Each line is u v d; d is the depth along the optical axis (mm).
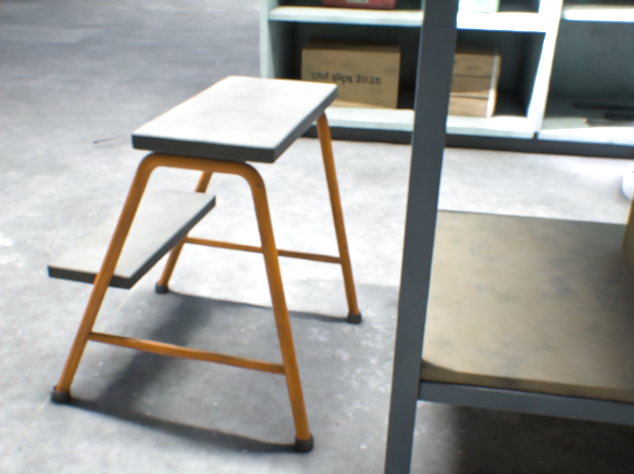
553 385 885
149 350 1093
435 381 911
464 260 1184
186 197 1358
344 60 2528
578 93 2816
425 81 750
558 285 1111
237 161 942
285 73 2768
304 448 1073
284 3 2600
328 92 1185
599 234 1289
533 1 2590
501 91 2861
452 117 2501
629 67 2747
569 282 1120
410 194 803
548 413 897
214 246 1429
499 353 938
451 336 973
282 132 969
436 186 795
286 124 1005
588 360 927
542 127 2406
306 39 2901
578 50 2752
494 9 2429
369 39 2739
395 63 2513
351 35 2866
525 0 2710
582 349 950
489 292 1086
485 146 2452
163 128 976
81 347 1124
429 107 760
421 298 854
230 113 1052
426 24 727
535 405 895
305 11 2414
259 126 993
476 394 903
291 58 2871
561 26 2727
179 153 951
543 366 913
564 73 2794
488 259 1189
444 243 1242
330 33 2876
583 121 2484
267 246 969
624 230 1307
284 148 959
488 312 1032
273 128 986
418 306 859
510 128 2388
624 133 2359
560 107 2655
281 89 1195
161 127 980
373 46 2603
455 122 2443
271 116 1041
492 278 1128
